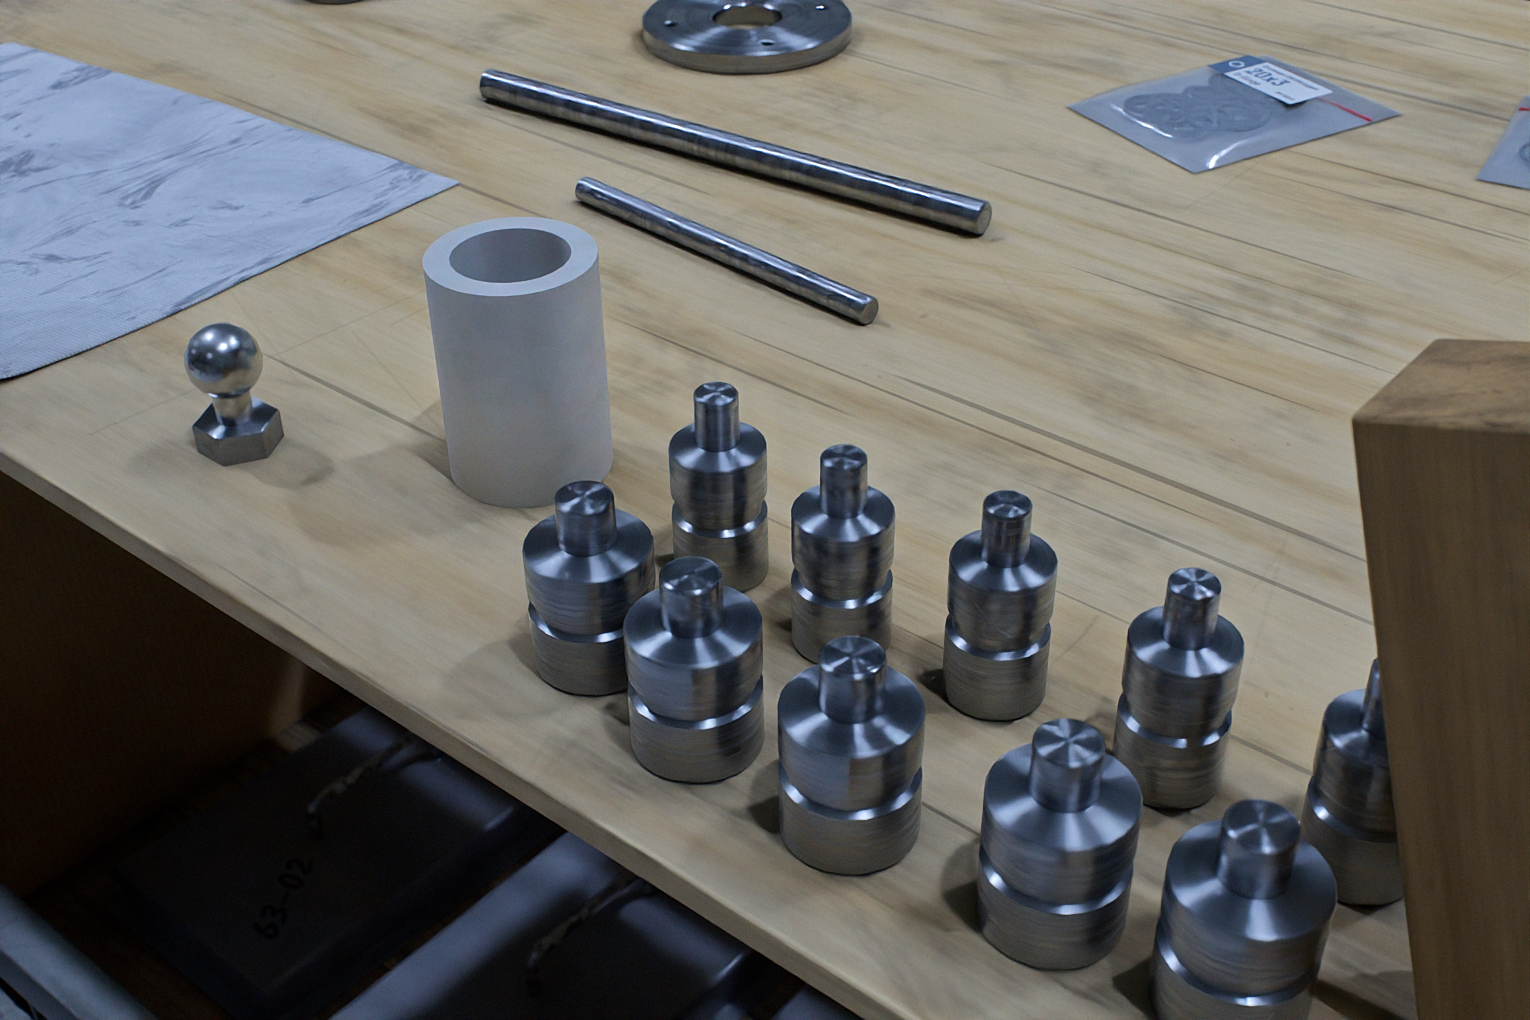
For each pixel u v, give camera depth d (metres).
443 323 0.607
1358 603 0.588
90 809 1.655
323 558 0.615
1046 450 0.666
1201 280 0.775
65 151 0.902
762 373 0.715
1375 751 0.455
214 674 1.718
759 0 1.041
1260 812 0.422
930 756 0.530
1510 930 0.401
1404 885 0.415
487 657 0.570
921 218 0.822
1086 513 0.632
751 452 0.573
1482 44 1.002
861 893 0.486
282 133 0.916
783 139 0.905
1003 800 0.451
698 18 1.018
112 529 0.639
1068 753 0.440
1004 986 0.459
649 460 0.663
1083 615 0.584
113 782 1.665
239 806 1.662
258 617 0.593
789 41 0.986
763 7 1.036
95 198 0.856
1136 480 0.649
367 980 1.545
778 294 0.769
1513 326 0.738
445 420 0.639
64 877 1.649
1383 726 0.455
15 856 1.607
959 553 0.527
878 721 0.475
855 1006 0.465
